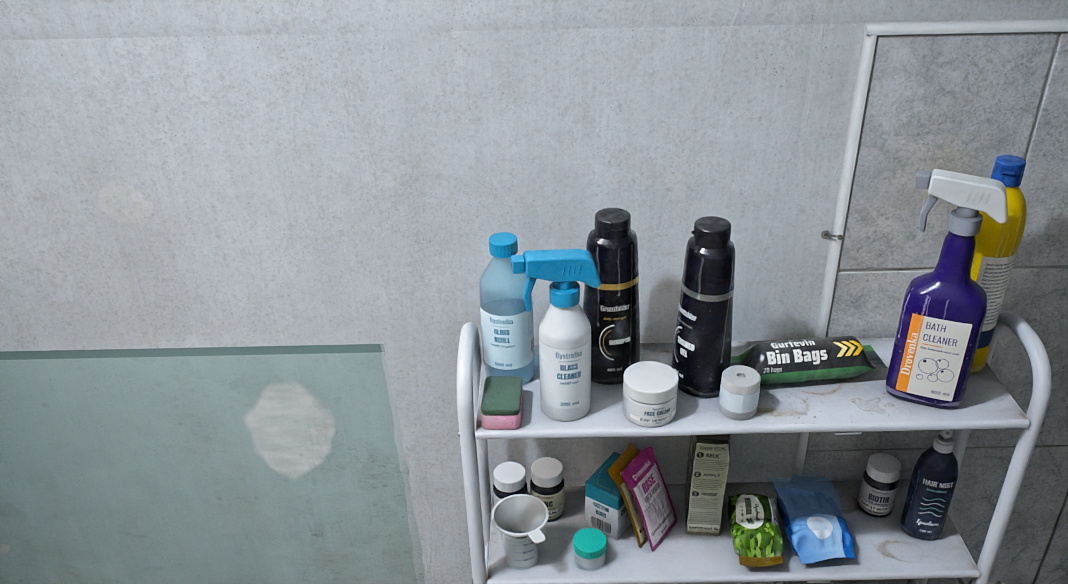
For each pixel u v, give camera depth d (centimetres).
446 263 117.5
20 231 114.4
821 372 111.9
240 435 132.0
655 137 108.8
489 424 106.8
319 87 105.1
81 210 113.0
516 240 106.2
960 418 107.7
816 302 121.3
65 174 110.4
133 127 107.4
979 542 144.1
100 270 117.5
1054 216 114.0
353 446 133.4
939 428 107.4
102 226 114.2
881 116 106.8
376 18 101.1
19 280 118.1
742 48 103.3
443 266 117.8
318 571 147.1
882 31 101.3
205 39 102.1
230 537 142.8
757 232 115.7
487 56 103.5
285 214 113.6
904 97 105.6
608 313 108.8
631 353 112.6
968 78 104.5
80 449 133.1
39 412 129.4
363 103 106.2
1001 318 113.5
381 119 107.2
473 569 119.3
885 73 104.1
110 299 119.8
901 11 101.4
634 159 110.3
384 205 113.1
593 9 100.9
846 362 111.7
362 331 122.9
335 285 119.1
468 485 111.3
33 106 105.9
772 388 113.4
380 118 107.2
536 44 102.8
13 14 100.4
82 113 106.4
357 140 108.6
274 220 114.0
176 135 108.0
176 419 130.3
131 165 109.9
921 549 124.1
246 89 105.1
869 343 121.5
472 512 113.6
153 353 124.3
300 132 108.0
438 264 117.6
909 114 106.7
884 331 122.7
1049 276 118.5
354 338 123.5
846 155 109.6
